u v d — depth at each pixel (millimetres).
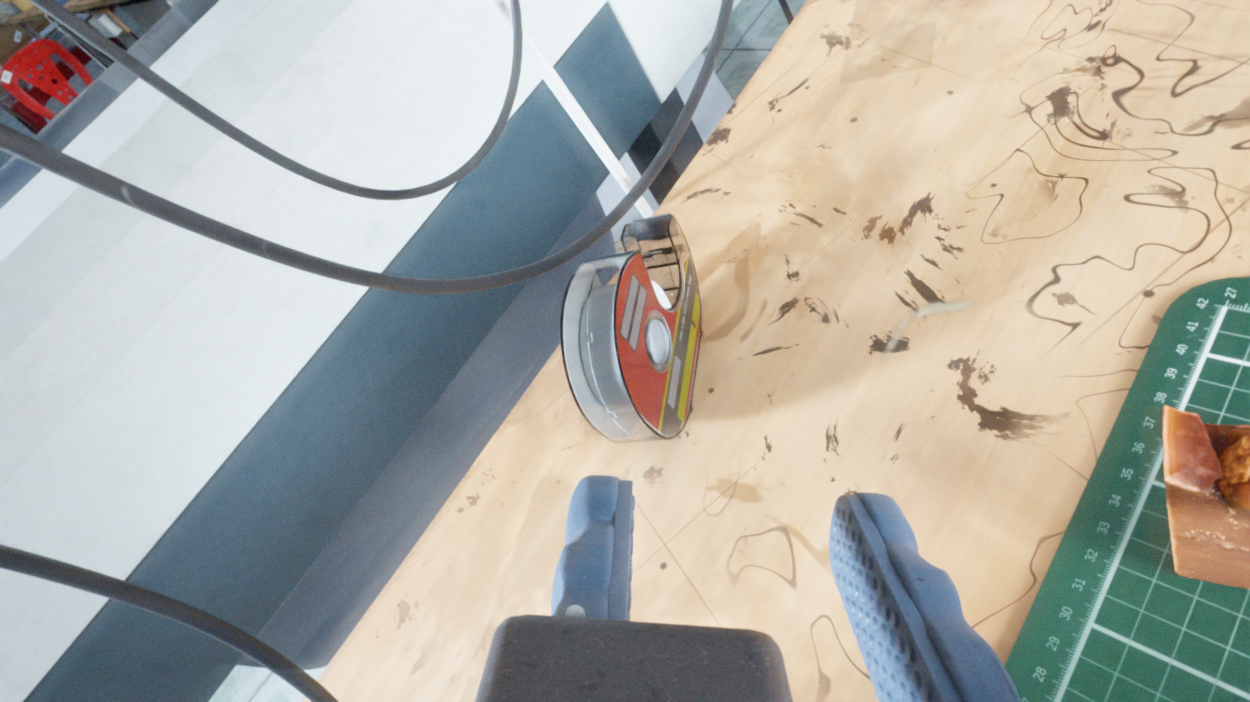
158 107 439
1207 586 213
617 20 611
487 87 541
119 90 2147
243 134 232
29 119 3626
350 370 524
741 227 383
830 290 335
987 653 125
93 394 416
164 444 449
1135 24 341
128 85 2132
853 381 304
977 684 118
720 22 391
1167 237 278
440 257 551
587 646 78
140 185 425
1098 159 310
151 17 2493
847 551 166
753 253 369
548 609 308
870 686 239
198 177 432
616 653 77
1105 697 209
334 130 471
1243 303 251
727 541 289
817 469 289
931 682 120
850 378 305
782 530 282
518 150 575
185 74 449
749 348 337
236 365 467
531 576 321
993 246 309
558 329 1120
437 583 342
